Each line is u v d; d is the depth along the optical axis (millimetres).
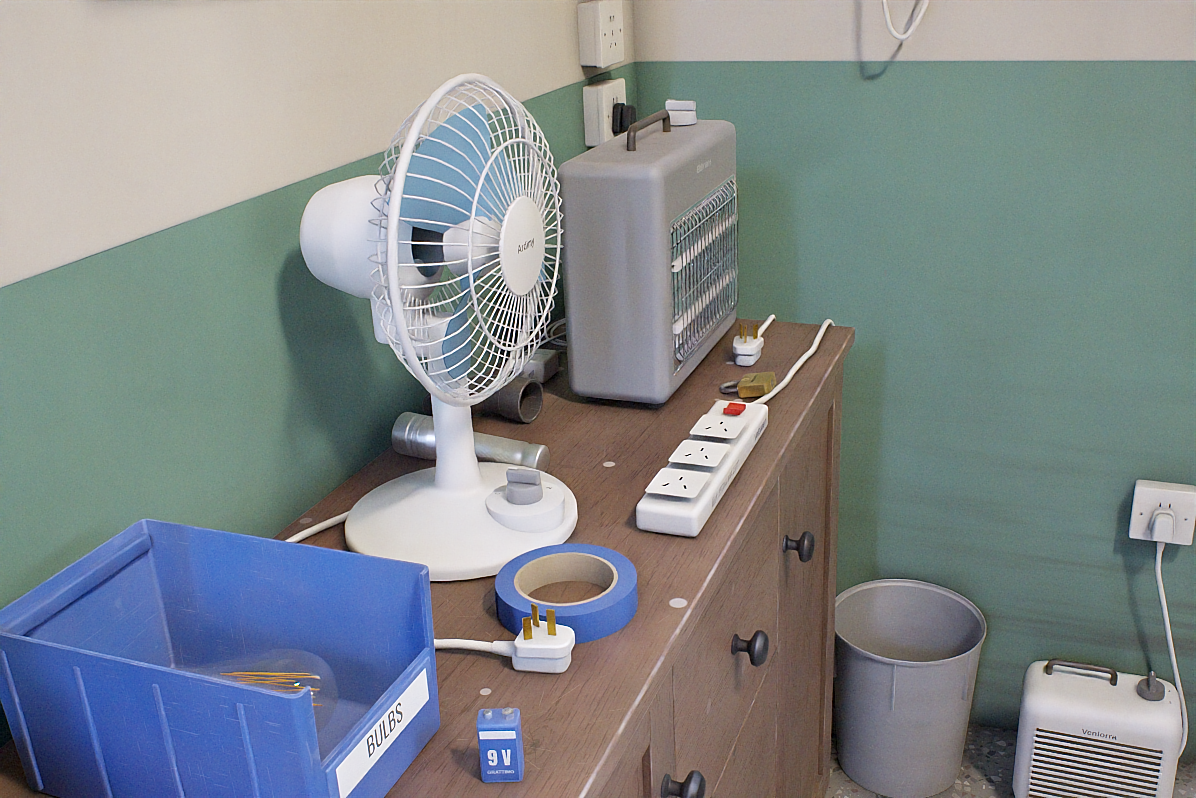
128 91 874
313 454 1136
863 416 1920
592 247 1265
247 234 1013
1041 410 1812
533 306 1094
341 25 1114
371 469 1212
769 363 1445
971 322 1802
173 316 939
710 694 1075
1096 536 1852
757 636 1123
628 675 864
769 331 1555
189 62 931
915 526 1957
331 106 1112
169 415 945
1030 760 1787
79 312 849
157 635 875
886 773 1872
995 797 1879
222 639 865
